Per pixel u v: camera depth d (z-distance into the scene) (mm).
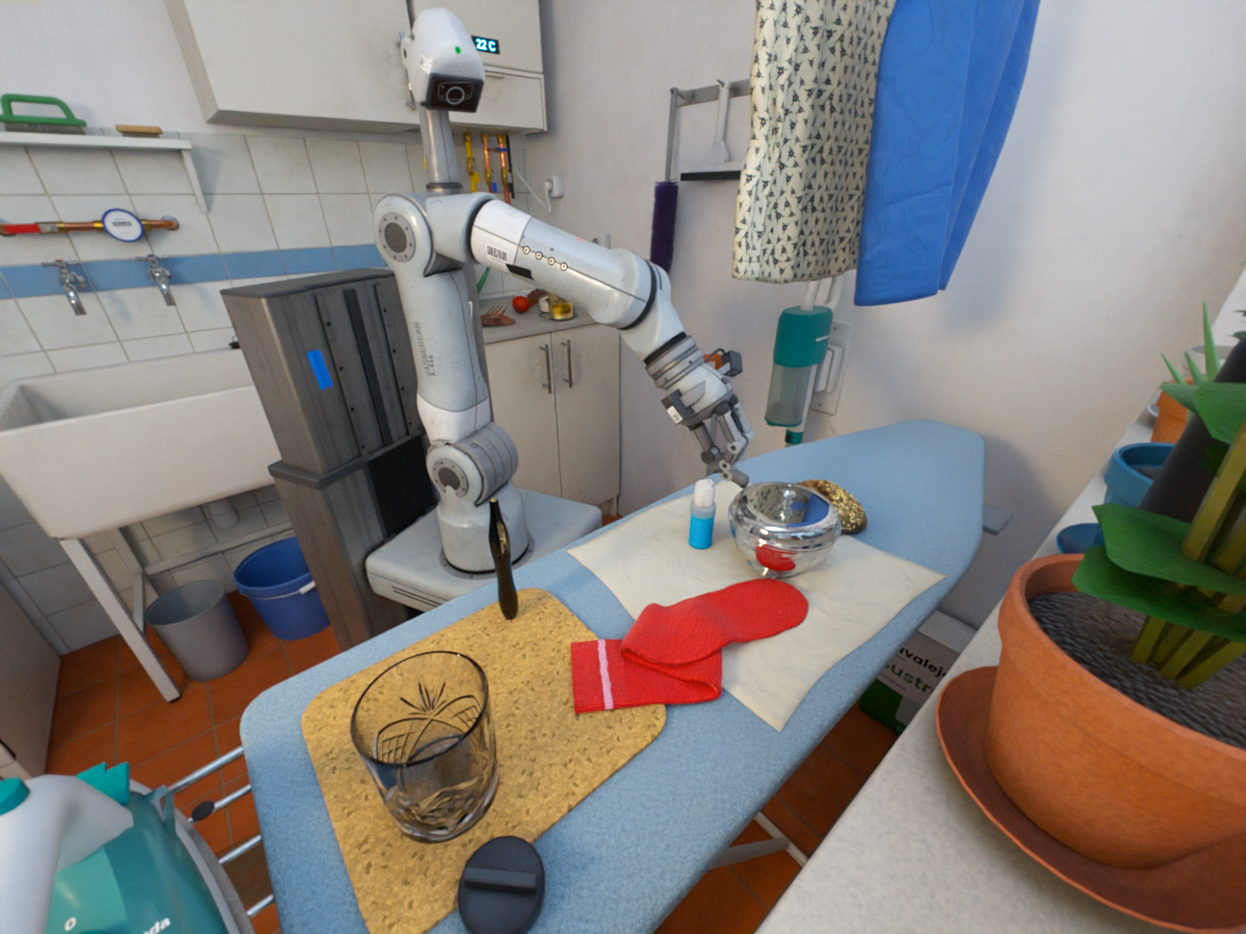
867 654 469
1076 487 994
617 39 1481
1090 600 242
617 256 502
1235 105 717
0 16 1120
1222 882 210
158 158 1347
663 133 1463
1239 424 174
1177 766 171
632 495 2172
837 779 1256
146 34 1261
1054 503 1030
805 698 429
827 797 1218
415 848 328
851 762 1293
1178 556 184
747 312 1441
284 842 335
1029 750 222
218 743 1348
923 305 1096
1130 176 813
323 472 708
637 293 489
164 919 255
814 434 1402
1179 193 780
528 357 1659
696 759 383
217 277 1513
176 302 1475
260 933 1000
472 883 293
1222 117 729
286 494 746
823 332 1127
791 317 1099
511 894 296
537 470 1863
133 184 1336
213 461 1269
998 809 239
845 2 691
